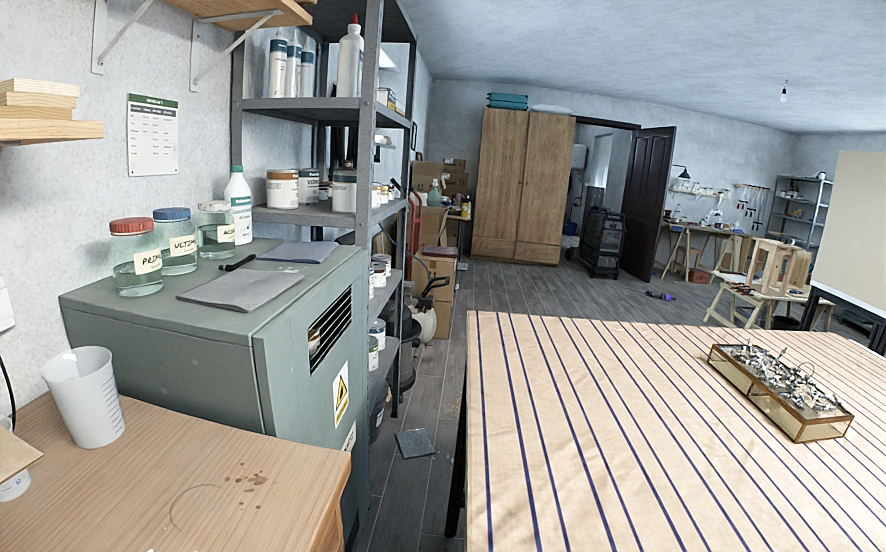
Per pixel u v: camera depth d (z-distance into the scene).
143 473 0.373
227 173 0.983
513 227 4.902
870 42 1.447
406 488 1.411
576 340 0.854
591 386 0.665
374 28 0.852
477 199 4.849
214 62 0.761
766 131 4.668
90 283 0.564
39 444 0.360
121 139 0.606
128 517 0.310
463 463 1.086
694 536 0.342
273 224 1.288
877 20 1.213
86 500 0.311
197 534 0.316
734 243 4.579
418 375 2.259
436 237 3.019
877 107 2.371
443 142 5.252
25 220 0.429
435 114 5.156
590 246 4.790
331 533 0.456
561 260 5.427
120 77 0.571
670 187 5.086
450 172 4.977
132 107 0.611
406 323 1.914
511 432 0.535
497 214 4.876
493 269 4.688
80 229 0.541
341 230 2.041
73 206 0.520
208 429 0.474
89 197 0.552
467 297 3.654
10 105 0.255
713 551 0.318
